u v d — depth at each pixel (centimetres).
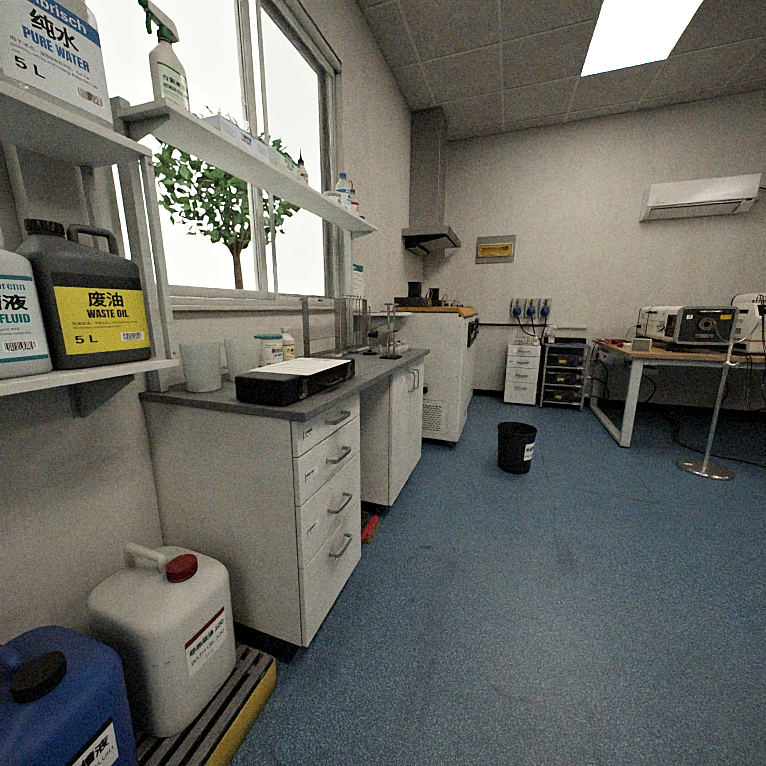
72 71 69.5
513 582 144.1
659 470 244.8
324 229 226.1
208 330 131.6
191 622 82.7
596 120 355.3
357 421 130.0
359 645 117.1
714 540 171.9
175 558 87.1
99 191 94.6
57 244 71.2
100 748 66.3
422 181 351.4
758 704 101.8
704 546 167.4
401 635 120.7
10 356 64.4
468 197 408.6
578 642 118.9
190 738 83.3
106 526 102.8
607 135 354.6
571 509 196.5
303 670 109.2
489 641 118.8
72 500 94.1
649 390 385.4
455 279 431.5
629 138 349.4
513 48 261.0
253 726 94.9
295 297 191.0
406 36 249.6
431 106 334.5
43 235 71.0
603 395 386.0
